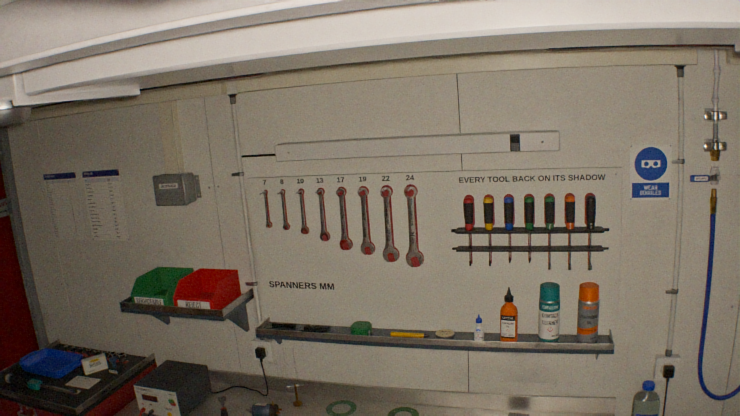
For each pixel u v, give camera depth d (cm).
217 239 209.7
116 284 231.1
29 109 101.4
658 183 158.6
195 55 68.3
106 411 200.6
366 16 60.9
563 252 170.6
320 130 187.9
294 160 184.8
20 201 240.0
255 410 193.9
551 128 165.4
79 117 218.1
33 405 193.6
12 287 358.9
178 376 204.4
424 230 182.7
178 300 195.7
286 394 212.5
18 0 56.2
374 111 180.9
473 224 177.4
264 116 192.9
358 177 185.5
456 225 179.1
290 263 200.3
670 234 160.8
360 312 196.3
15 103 77.9
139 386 197.7
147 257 222.3
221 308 196.2
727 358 162.4
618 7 52.8
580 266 169.9
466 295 183.3
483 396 189.7
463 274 182.0
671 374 163.6
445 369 193.6
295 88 187.2
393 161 182.7
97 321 240.1
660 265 163.7
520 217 172.4
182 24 47.5
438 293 186.1
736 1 48.7
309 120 188.3
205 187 206.3
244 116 195.2
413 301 189.4
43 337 251.5
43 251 241.8
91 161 220.9
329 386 207.5
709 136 151.0
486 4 56.8
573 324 174.5
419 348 194.8
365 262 191.5
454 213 178.5
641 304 168.1
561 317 175.2
